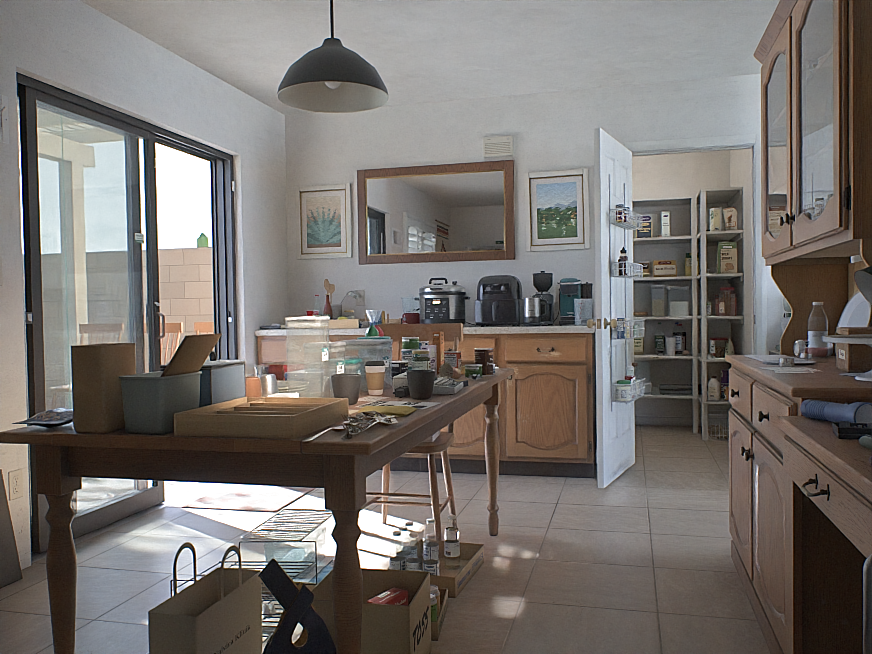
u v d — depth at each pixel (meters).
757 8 3.647
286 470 1.683
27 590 2.835
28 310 3.225
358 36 3.930
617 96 4.885
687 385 6.183
